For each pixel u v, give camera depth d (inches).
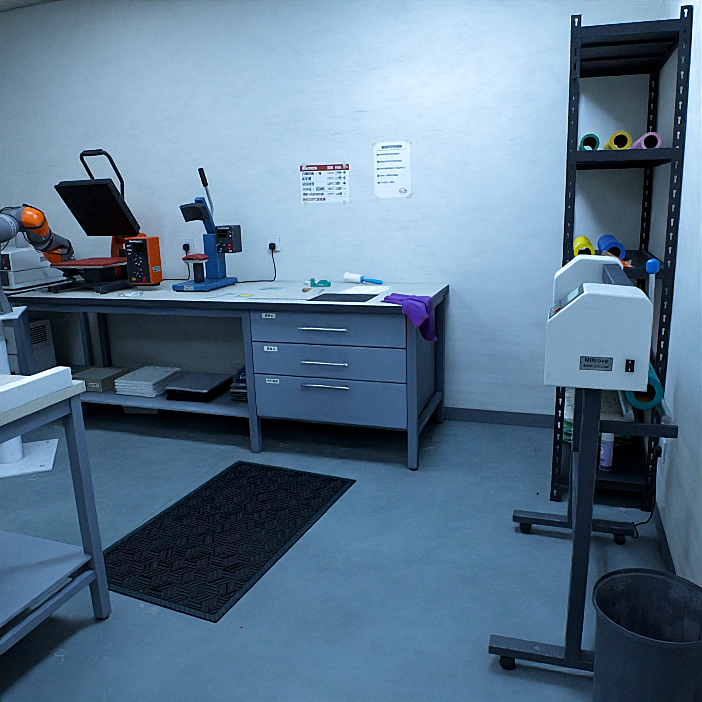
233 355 158.33
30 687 65.71
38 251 152.69
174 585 83.55
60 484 115.62
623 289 55.38
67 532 98.24
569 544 90.87
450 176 131.12
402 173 134.08
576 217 125.02
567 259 94.52
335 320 115.52
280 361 121.21
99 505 107.10
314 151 139.29
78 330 172.74
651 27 83.87
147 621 76.53
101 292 135.22
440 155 130.77
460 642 71.43
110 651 71.27
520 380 136.36
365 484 112.60
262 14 135.79
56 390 67.13
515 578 83.23
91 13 149.06
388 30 128.18
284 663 68.95
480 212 130.86
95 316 169.68
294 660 69.38
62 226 166.37
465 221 132.29
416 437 115.75
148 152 152.79
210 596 81.04
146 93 149.27
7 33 158.13
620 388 54.11
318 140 138.41
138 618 77.12
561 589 80.44
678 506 78.74
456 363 140.12
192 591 82.02
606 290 54.34
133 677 67.16
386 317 112.21
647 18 112.87
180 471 120.21
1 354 120.61
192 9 140.65
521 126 124.36
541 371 134.43
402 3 126.05
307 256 145.66
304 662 69.03
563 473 103.46
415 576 84.53
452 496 107.01
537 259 129.36
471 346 138.12
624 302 52.39
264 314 119.95
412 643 71.56
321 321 116.48
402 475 115.80
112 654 70.77
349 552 90.88
